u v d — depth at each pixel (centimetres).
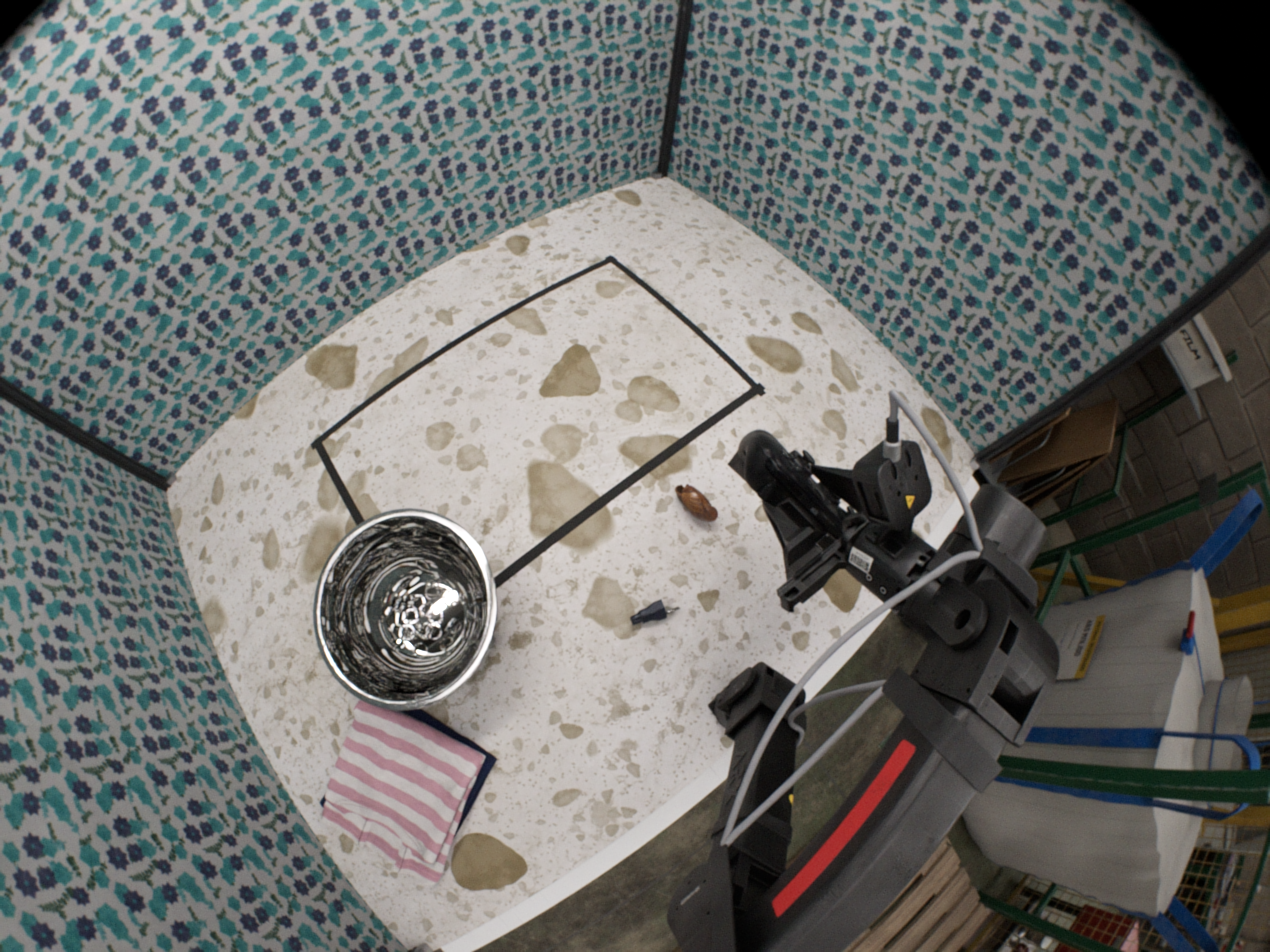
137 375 44.2
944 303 53.1
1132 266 17.9
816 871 19.3
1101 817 46.8
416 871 51.2
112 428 46.0
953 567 23.0
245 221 40.0
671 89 57.4
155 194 25.4
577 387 67.5
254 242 44.1
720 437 65.8
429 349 69.3
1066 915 95.6
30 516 26.8
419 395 67.3
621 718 57.3
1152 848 30.2
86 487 40.3
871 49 25.7
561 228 76.4
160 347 44.6
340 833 53.0
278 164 35.9
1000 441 58.0
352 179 46.4
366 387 67.8
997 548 19.7
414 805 52.7
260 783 49.6
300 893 41.2
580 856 53.3
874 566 28.3
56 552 30.6
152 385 48.0
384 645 57.1
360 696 45.5
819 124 45.0
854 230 57.9
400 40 28.4
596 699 57.8
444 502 63.4
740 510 63.4
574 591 60.8
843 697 125.5
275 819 47.4
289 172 38.3
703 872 27.3
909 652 128.2
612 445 65.3
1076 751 59.1
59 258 19.3
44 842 13.5
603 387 67.5
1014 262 36.2
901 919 95.0
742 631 59.7
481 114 48.0
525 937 109.5
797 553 31.6
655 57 48.5
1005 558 19.6
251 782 48.0
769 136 54.4
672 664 58.8
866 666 127.5
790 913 18.4
